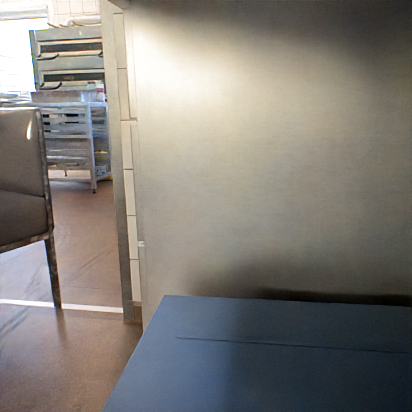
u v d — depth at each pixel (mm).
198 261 626
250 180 581
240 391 374
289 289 609
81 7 5690
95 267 1838
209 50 550
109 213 2785
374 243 570
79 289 1616
